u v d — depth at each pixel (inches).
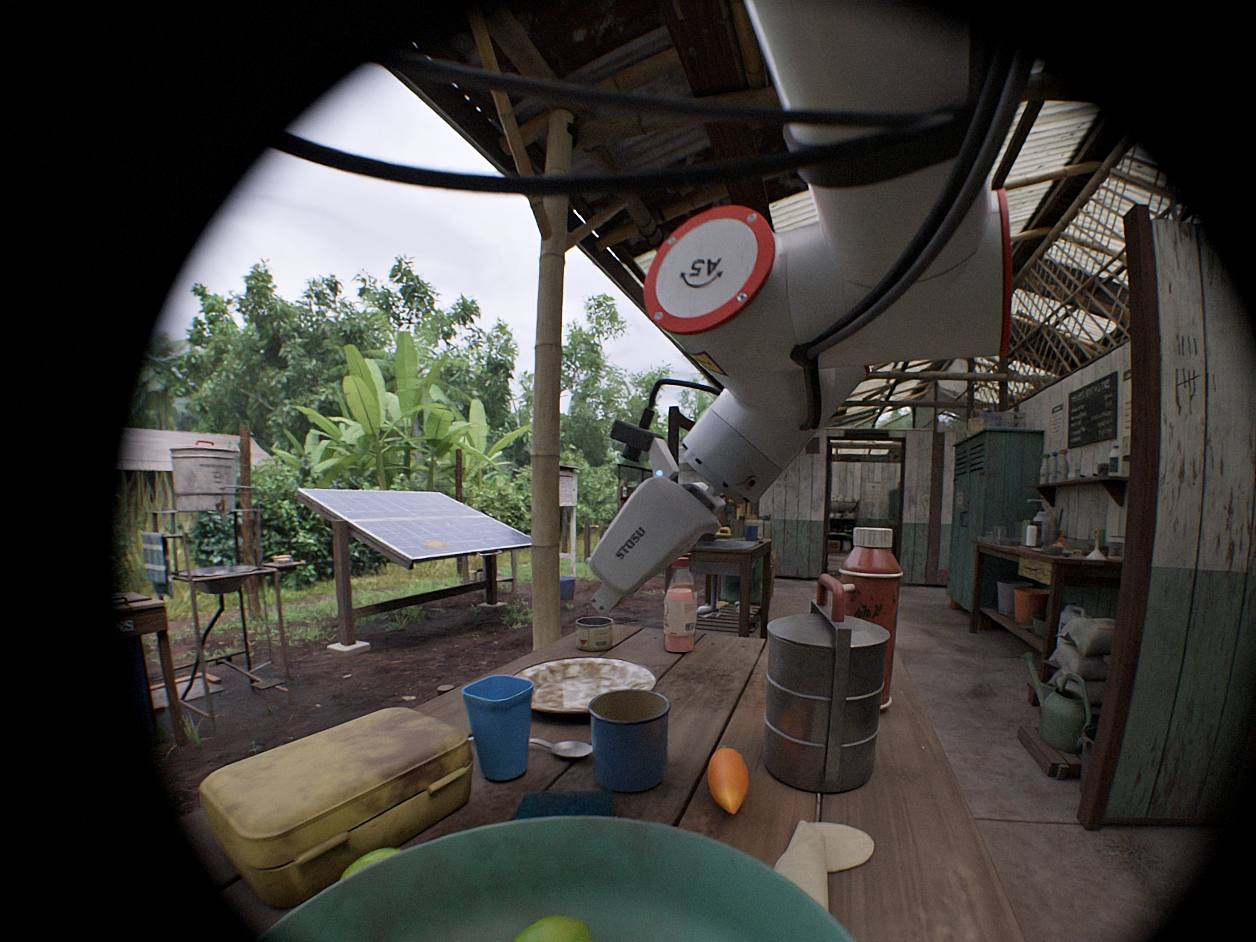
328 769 12.89
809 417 11.64
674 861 10.92
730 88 57.78
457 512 159.22
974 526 163.73
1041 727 72.73
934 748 21.61
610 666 31.14
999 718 86.60
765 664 34.48
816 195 6.82
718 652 37.19
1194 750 46.71
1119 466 98.27
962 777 66.51
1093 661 79.27
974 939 10.63
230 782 11.26
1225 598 44.66
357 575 224.71
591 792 17.04
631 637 40.79
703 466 13.96
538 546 66.70
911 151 5.26
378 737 15.31
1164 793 48.03
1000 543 131.26
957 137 5.00
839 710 17.34
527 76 52.79
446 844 10.07
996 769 68.06
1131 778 49.17
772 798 17.88
